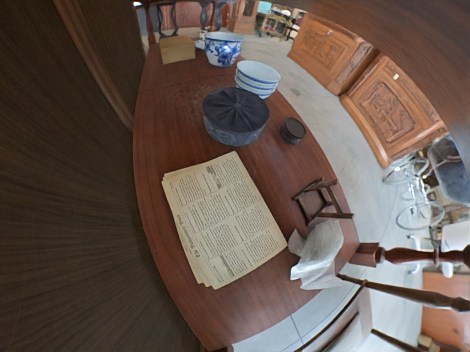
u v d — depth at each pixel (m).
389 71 0.441
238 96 0.361
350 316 0.159
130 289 0.136
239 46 0.474
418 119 0.345
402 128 0.524
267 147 0.393
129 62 0.418
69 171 0.110
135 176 0.293
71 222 0.089
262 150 0.385
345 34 0.603
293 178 0.364
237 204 0.290
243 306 0.201
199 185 0.294
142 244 0.275
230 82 0.513
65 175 0.100
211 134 0.365
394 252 0.144
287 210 0.322
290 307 0.201
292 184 0.355
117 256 0.159
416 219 0.708
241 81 0.394
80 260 0.075
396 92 0.468
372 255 0.209
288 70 1.169
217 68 0.561
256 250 0.252
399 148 0.600
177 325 0.166
